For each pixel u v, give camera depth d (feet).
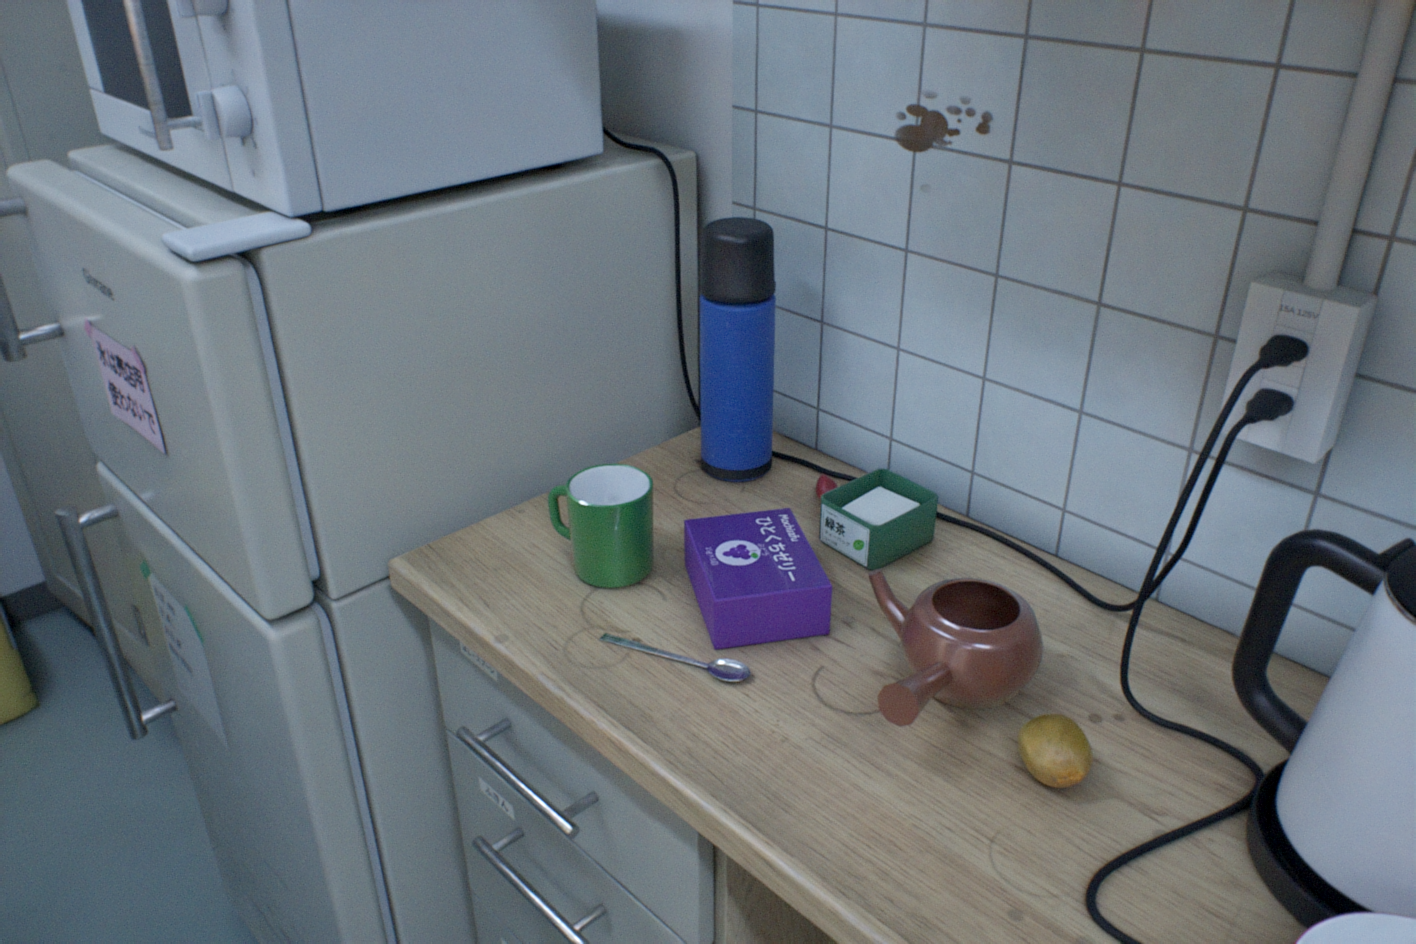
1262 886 2.355
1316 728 2.280
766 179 3.807
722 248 3.487
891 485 3.614
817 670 2.979
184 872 5.900
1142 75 2.772
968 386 3.485
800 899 2.392
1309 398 2.631
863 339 3.734
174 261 2.942
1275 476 2.873
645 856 3.036
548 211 3.588
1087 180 2.970
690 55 3.891
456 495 3.726
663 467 3.965
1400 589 2.062
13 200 3.769
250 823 4.547
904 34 3.224
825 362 3.898
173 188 3.516
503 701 3.370
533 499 3.770
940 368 3.541
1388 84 2.372
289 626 3.463
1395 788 2.083
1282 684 2.926
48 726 6.889
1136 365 3.049
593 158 3.852
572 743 3.125
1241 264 2.754
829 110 3.513
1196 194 2.775
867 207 3.534
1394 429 2.627
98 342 3.690
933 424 3.639
